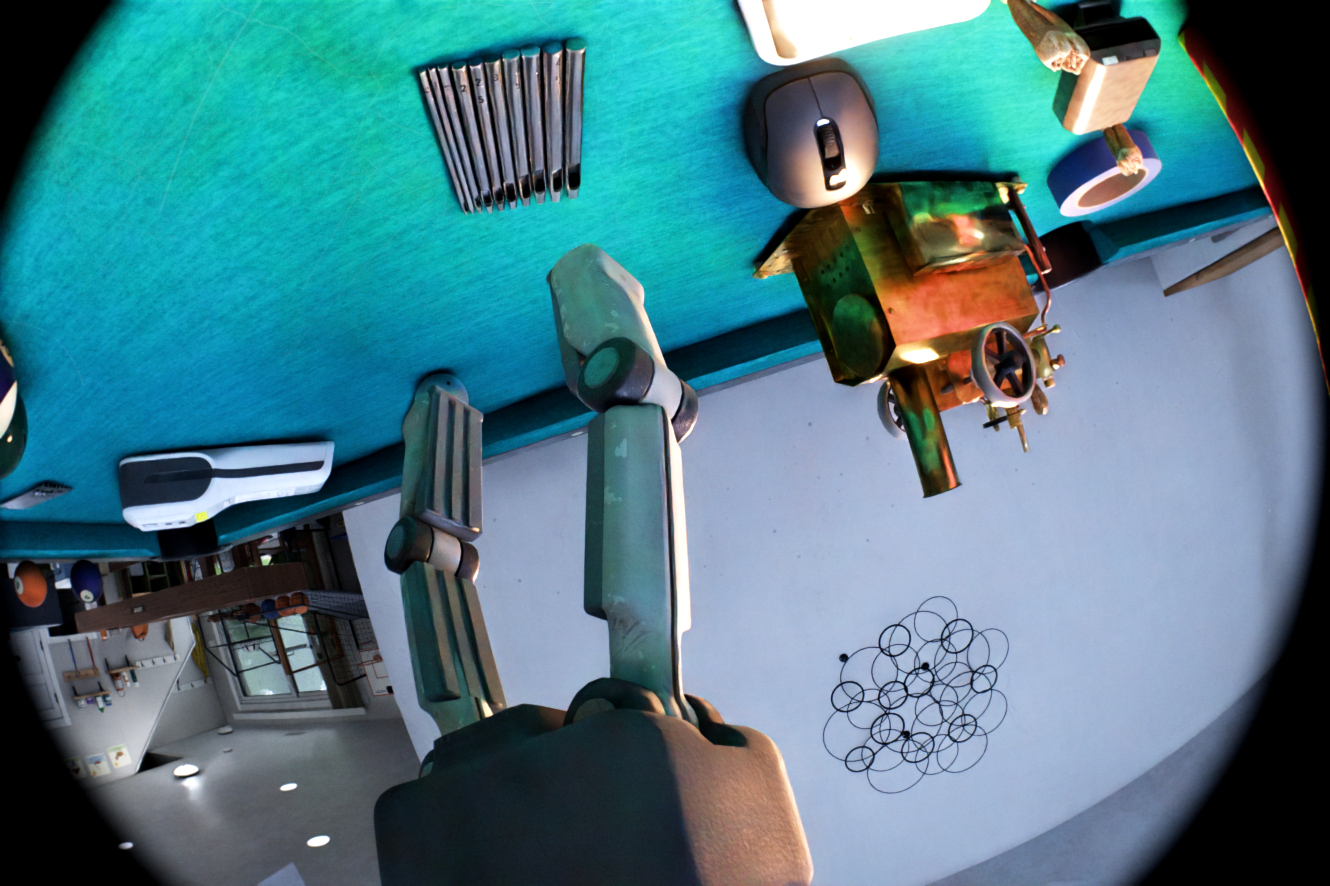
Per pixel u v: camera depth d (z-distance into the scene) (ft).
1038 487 4.960
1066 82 0.696
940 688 4.906
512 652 5.584
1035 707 4.688
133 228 0.545
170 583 18.101
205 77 0.407
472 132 0.667
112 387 0.881
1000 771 4.657
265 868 5.796
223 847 7.840
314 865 7.577
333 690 19.772
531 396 2.076
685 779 0.177
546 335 1.529
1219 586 4.352
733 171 0.980
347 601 17.733
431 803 0.208
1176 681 4.334
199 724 19.270
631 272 1.298
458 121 0.645
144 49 0.323
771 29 0.576
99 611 9.064
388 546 0.384
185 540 2.417
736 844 0.171
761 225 1.233
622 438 0.290
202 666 20.829
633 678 0.236
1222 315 4.655
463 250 0.982
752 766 0.209
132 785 10.986
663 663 0.237
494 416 2.093
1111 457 4.836
